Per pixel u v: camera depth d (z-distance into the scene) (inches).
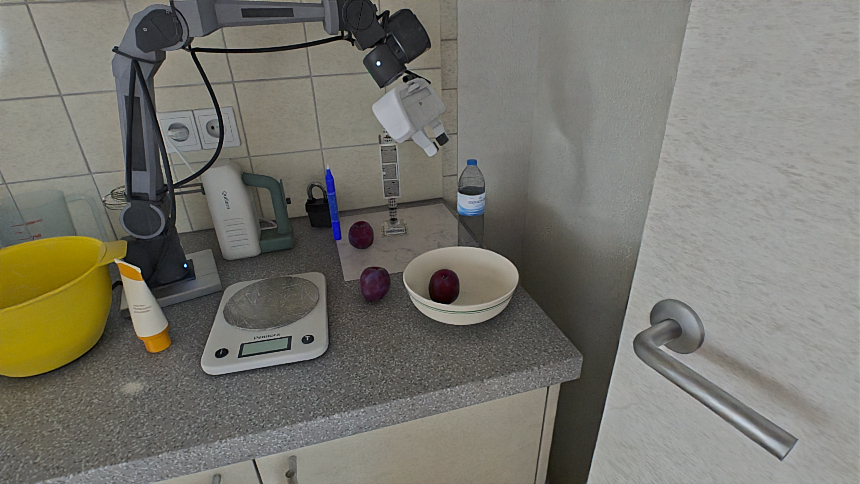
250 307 25.86
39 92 30.48
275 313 25.24
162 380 21.71
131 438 18.60
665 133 14.33
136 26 22.16
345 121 37.29
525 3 37.35
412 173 41.05
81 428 19.12
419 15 35.22
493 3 36.64
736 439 14.61
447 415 23.79
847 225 10.57
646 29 26.93
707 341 14.76
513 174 44.41
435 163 41.24
